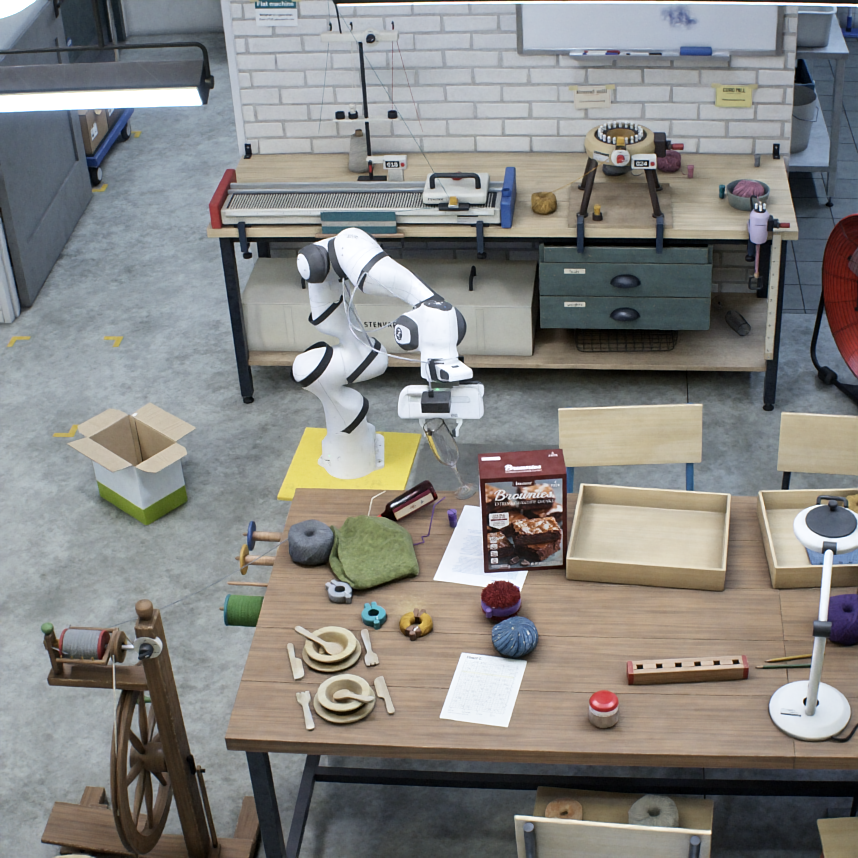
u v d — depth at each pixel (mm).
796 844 3915
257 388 5820
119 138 7817
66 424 5695
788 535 3771
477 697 3390
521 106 5553
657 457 4187
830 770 4116
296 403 5723
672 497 3861
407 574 3727
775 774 4119
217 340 6121
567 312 5342
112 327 6253
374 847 3998
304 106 5642
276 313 5589
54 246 6718
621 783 3922
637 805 3394
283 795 4163
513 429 5513
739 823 3988
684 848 2988
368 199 5246
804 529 3280
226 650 4650
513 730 3304
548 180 5455
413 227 5213
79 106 2442
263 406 5719
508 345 5550
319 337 5627
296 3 5403
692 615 3568
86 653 3522
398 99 5589
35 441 5615
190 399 5785
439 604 3651
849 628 3415
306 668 3496
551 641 3525
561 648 3504
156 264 6671
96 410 5760
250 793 4174
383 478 4349
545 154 5633
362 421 4291
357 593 3699
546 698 3377
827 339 5893
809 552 3695
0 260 6189
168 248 6786
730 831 3968
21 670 4617
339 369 4164
